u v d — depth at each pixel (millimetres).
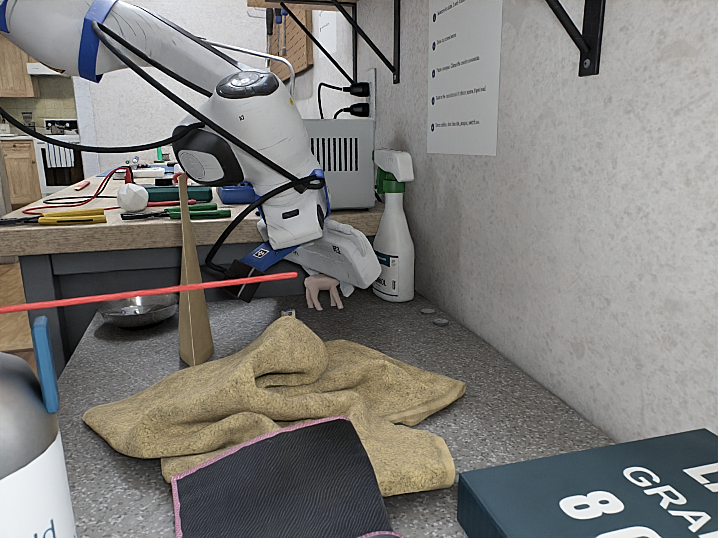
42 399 213
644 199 440
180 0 2357
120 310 771
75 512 384
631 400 471
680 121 402
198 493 375
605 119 476
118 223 823
